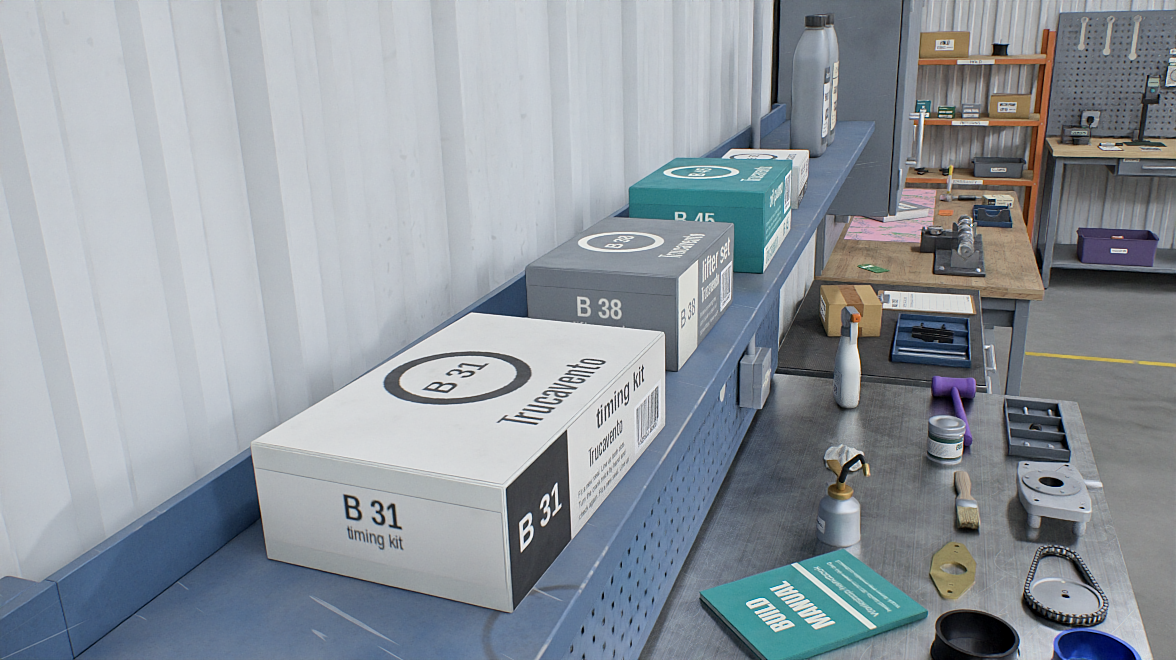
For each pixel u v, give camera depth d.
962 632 1.511
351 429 0.527
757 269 1.064
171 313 0.574
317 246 0.706
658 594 1.544
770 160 1.230
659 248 0.851
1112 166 6.128
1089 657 1.457
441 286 0.890
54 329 0.494
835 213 2.470
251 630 0.476
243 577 0.521
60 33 0.489
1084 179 6.635
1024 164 6.712
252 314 0.645
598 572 0.526
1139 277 6.569
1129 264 6.177
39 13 0.472
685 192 1.063
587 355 0.627
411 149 0.807
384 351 0.805
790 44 2.381
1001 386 4.829
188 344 0.584
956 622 1.506
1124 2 6.247
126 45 0.527
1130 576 3.241
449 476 0.472
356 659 0.453
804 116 1.794
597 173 1.270
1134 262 6.164
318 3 0.679
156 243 0.560
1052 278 6.606
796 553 1.757
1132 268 6.151
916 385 2.537
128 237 0.540
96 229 0.519
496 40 0.941
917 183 6.994
